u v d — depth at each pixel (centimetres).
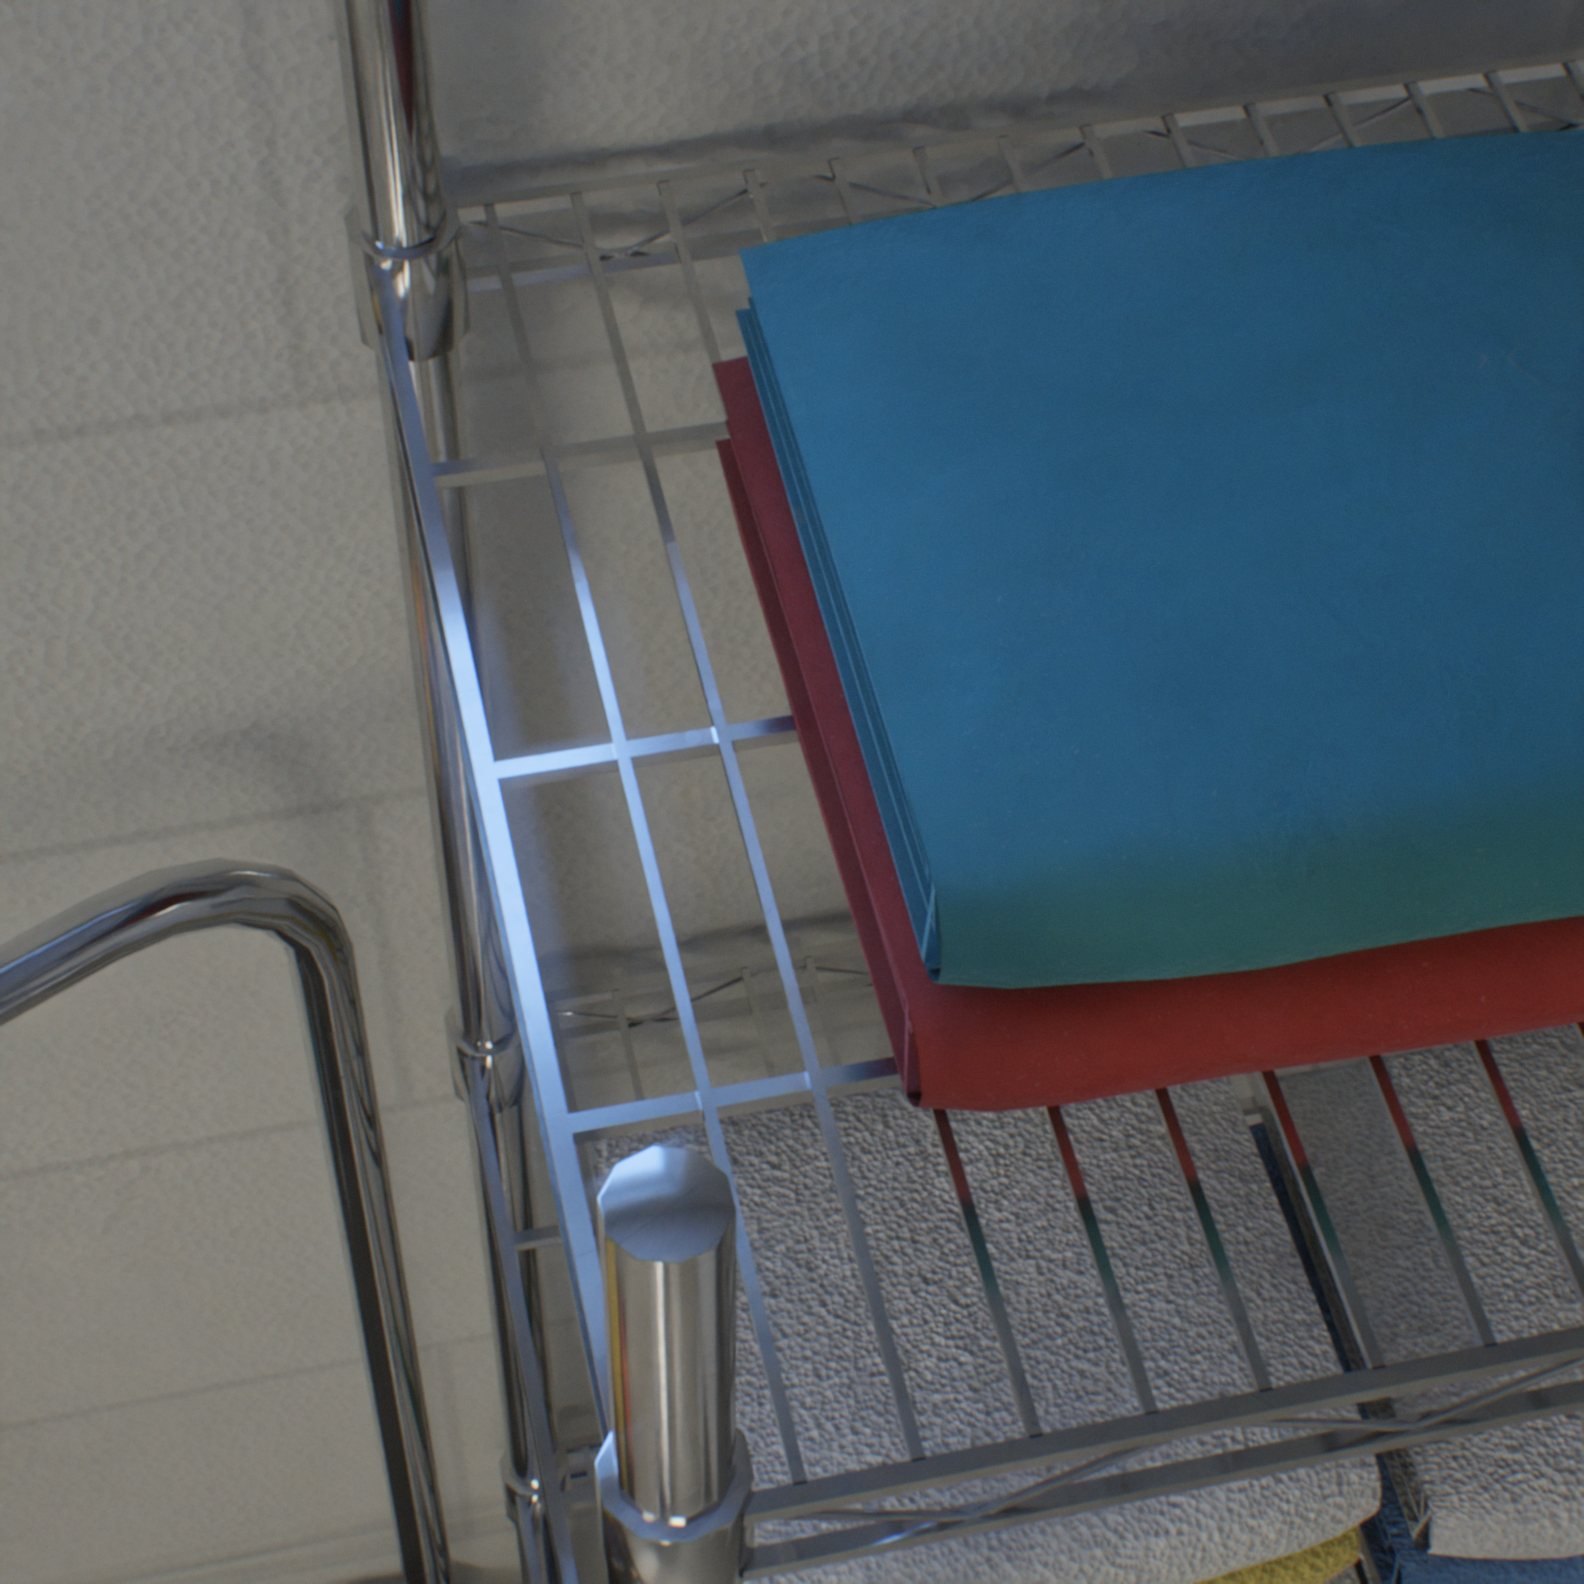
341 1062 107.9
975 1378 99.1
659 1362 59.4
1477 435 73.5
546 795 117.0
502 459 84.7
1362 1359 107.5
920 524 72.0
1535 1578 104.8
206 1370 143.4
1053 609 70.0
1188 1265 102.0
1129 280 77.1
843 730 74.3
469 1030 119.2
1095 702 68.2
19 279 92.9
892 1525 68.2
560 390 101.2
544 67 91.2
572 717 113.9
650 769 117.2
